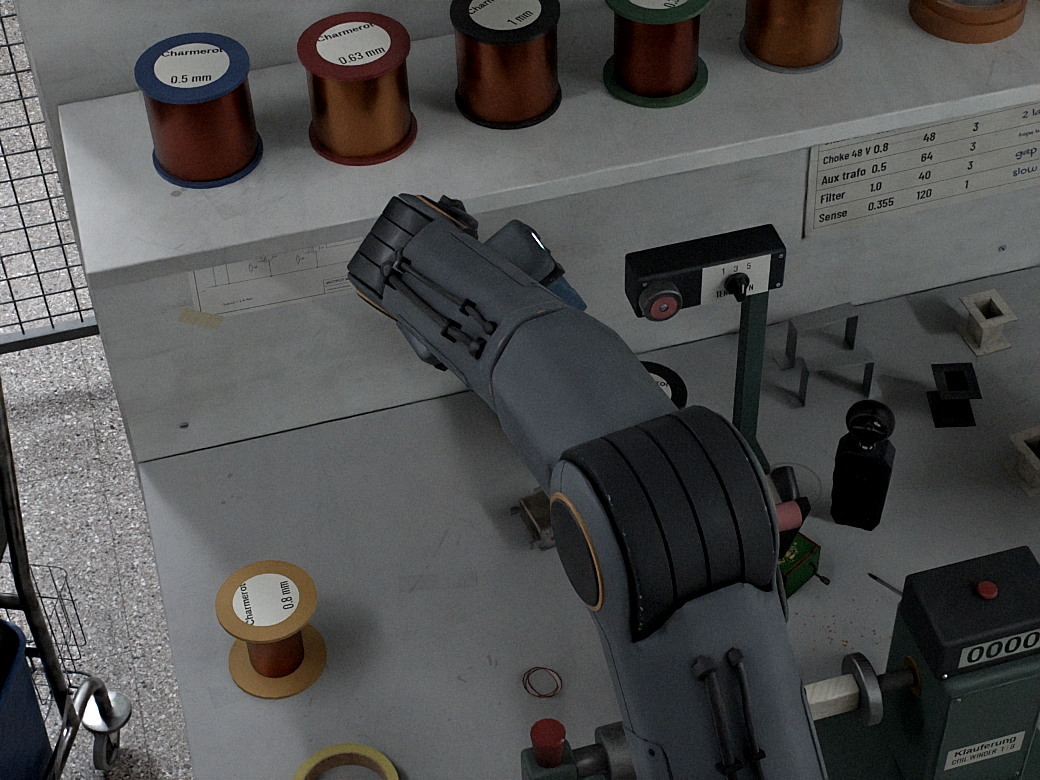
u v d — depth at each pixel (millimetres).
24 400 3248
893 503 1872
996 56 1633
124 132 1574
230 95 1476
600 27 1673
